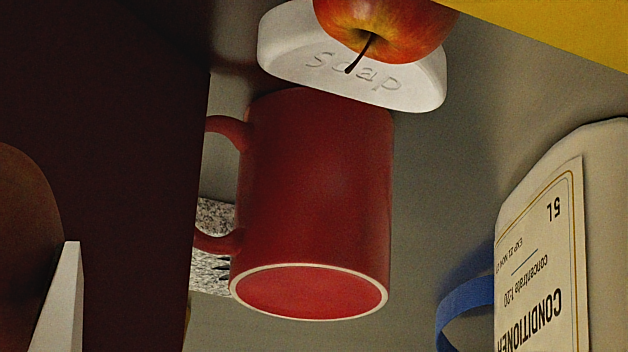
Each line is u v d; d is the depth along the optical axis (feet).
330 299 2.229
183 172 2.084
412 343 3.354
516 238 2.427
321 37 1.915
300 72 2.006
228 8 2.028
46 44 1.858
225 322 3.293
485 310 3.116
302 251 2.086
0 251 0.920
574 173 2.237
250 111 2.272
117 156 1.948
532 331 2.277
